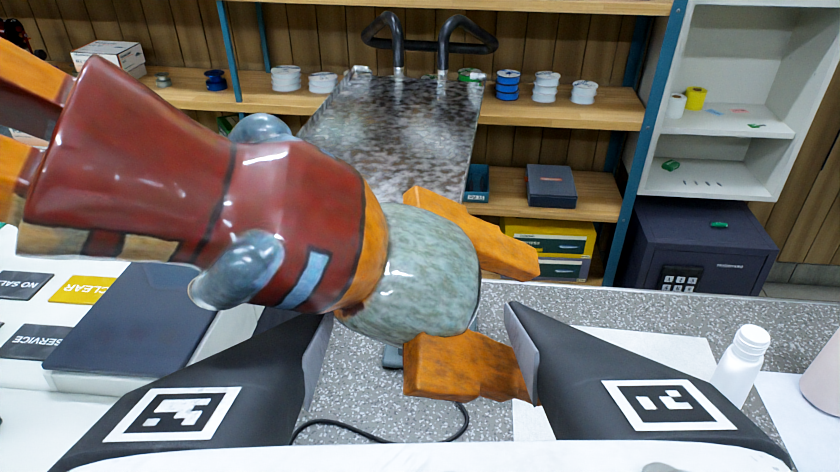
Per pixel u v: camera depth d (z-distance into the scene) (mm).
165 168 117
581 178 1931
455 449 83
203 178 123
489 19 1722
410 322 154
